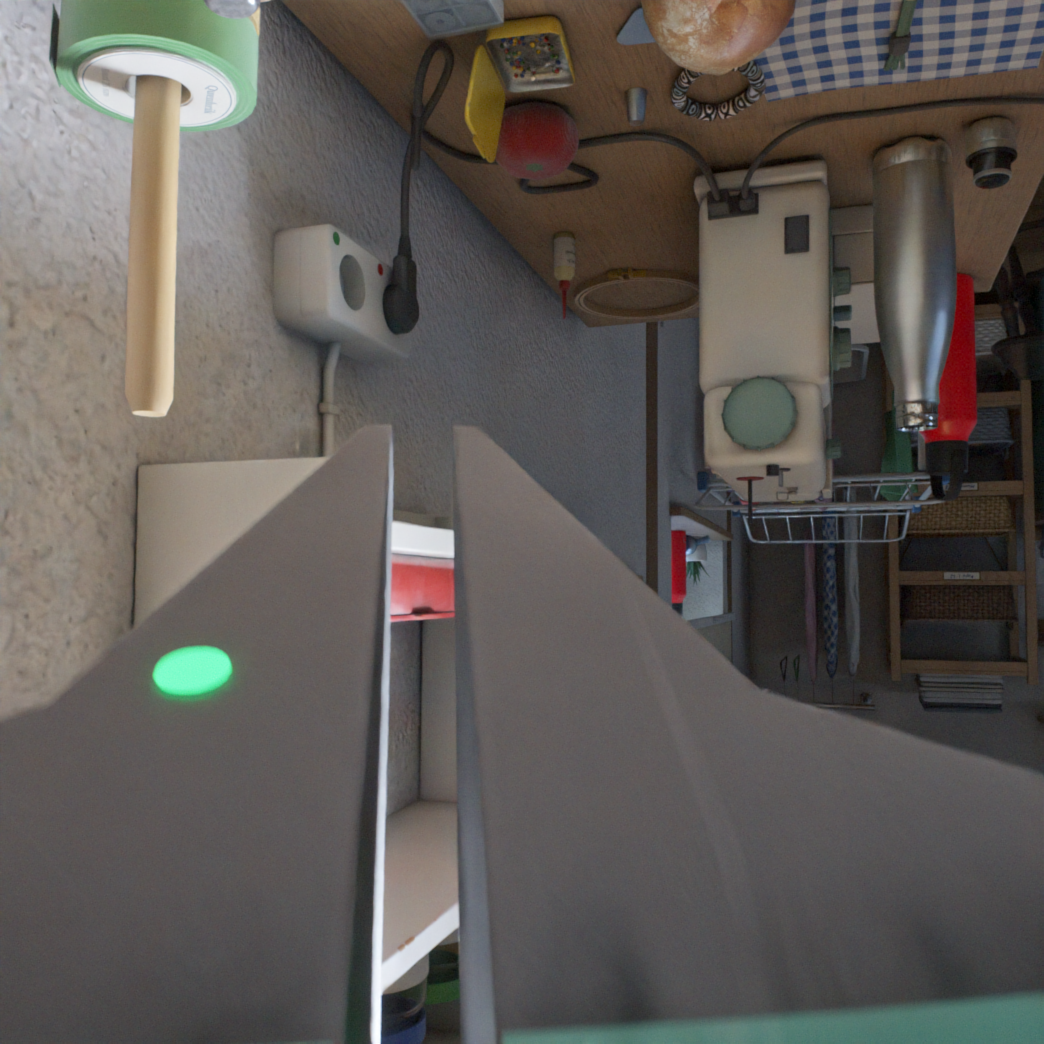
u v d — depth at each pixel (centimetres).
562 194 96.9
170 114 38.3
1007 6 64.5
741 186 89.7
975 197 97.4
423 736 88.4
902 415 84.9
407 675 86.6
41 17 47.2
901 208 83.9
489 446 8.6
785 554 416.4
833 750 5.1
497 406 110.6
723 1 57.9
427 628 88.8
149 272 37.6
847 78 74.8
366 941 5.2
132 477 53.5
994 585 353.9
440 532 57.3
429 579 59.9
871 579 405.2
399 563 55.8
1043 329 350.6
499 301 111.8
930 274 82.8
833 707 378.8
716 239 90.0
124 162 53.2
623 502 175.7
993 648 389.7
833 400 413.7
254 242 65.0
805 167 87.8
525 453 120.3
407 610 56.8
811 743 5.2
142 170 37.8
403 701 85.7
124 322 53.1
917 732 396.9
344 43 70.5
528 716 5.2
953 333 119.9
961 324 120.0
